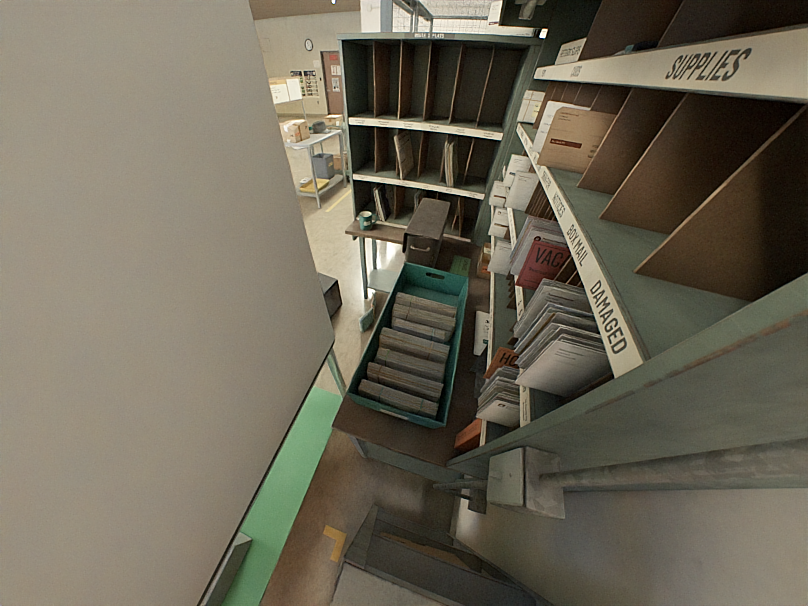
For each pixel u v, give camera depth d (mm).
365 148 1324
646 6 379
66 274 158
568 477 216
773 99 100
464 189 1156
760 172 133
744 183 139
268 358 457
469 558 660
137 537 251
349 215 3115
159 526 278
